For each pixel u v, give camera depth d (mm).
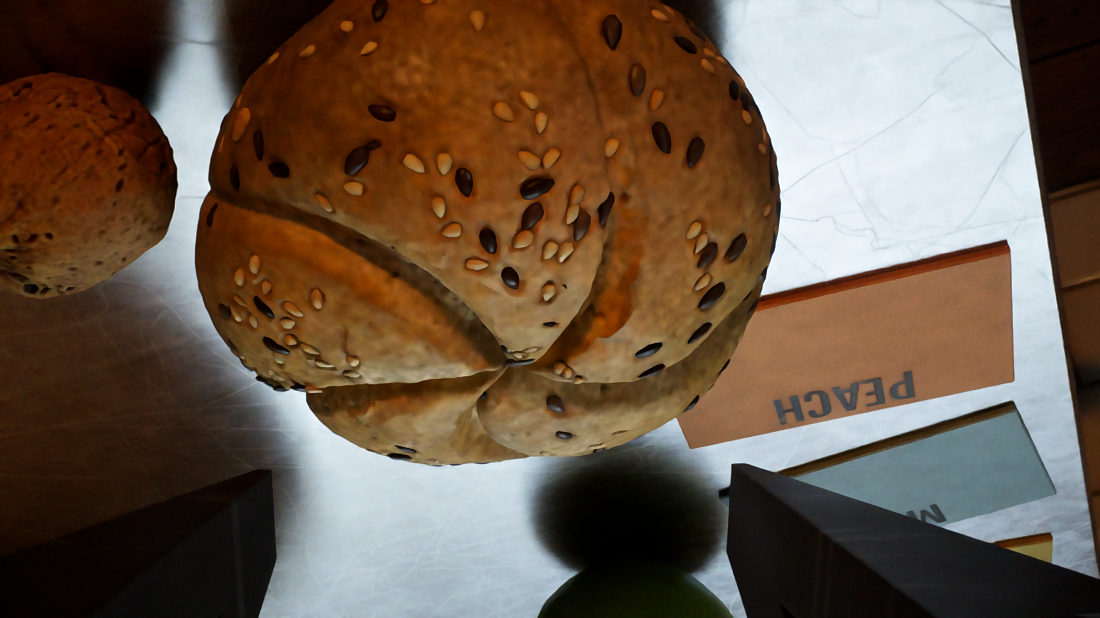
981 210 263
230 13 209
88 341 278
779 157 246
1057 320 297
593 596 350
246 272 198
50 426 303
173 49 214
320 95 179
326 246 193
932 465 344
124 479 325
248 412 304
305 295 195
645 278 193
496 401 216
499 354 209
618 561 367
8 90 205
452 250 183
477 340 206
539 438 222
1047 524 383
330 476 331
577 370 205
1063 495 368
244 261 197
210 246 204
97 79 218
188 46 214
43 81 209
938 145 246
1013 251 274
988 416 326
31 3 205
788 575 117
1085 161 929
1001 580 94
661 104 184
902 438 334
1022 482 355
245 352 216
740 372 301
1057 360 310
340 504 343
